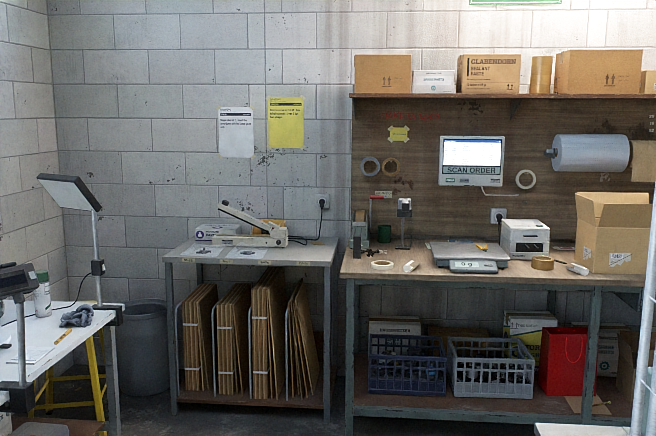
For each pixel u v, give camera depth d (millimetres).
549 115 3368
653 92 3084
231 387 3329
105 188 3726
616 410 3004
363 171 3446
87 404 3013
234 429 3170
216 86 3554
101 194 3735
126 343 3452
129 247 3784
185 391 3377
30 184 3430
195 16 3493
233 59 3518
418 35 3402
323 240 3541
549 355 3124
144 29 3533
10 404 1953
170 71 3563
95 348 3925
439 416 2981
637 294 2812
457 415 2971
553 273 2848
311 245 3410
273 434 3123
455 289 3641
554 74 3373
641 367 1049
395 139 3465
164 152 3654
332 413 3341
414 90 3198
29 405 1964
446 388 3233
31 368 2116
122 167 3692
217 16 3481
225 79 3542
